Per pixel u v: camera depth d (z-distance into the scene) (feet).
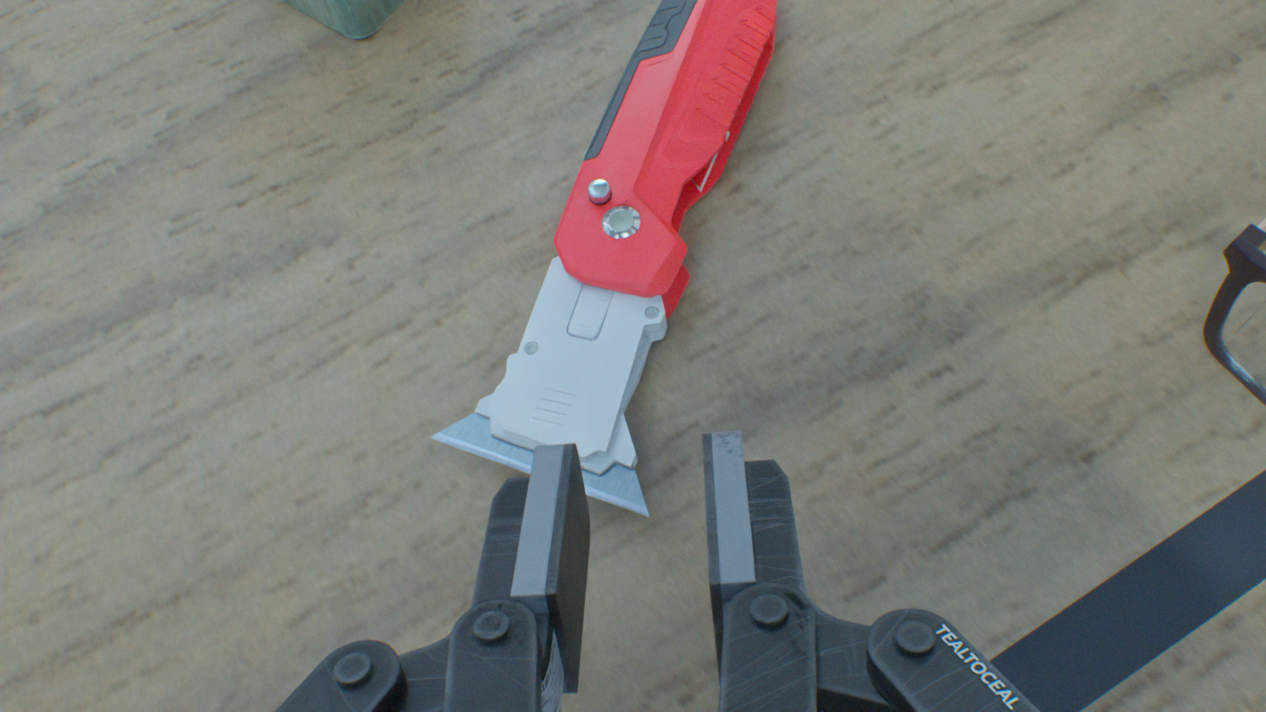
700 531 0.846
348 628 0.840
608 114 0.958
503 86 1.068
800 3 1.077
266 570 0.868
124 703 0.831
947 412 0.869
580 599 0.561
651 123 0.948
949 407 0.871
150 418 0.941
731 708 0.419
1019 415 0.862
